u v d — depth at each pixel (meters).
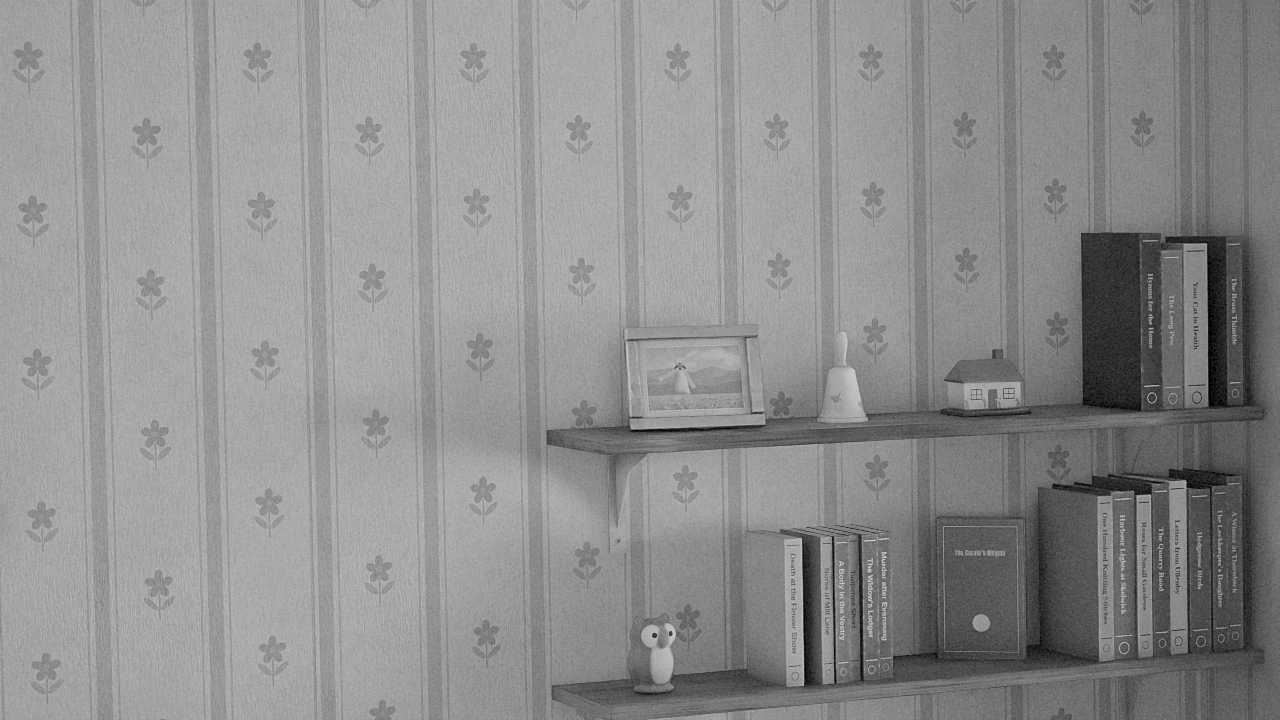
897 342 3.896
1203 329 3.874
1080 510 3.857
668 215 3.764
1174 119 4.044
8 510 3.459
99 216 3.486
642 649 3.647
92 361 3.490
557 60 3.698
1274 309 3.913
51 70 3.457
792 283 3.834
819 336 3.852
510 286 3.686
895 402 3.898
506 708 3.707
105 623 3.508
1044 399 3.984
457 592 3.675
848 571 3.697
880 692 3.693
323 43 3.581
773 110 3.814
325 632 3.612
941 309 3.919
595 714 3.599
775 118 3.815
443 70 3.641
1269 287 3.921
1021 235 3.961
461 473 3.671
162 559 3.531
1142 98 4.024
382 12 3.608
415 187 3.633
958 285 3.927
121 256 3.498
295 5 3.566
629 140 3.739
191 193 3.527
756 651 3.751
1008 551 3.853
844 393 3.735
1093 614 3.837
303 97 3.574
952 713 3.950
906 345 3.901
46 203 3.461
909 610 3.919
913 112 3.891
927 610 3.929
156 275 3.515
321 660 3.612
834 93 3.846
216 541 3.556
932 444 3.922
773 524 3.838
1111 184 4.011
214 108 3.533
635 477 3.761
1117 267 3.882
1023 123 3.955
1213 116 4.022
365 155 3.607
